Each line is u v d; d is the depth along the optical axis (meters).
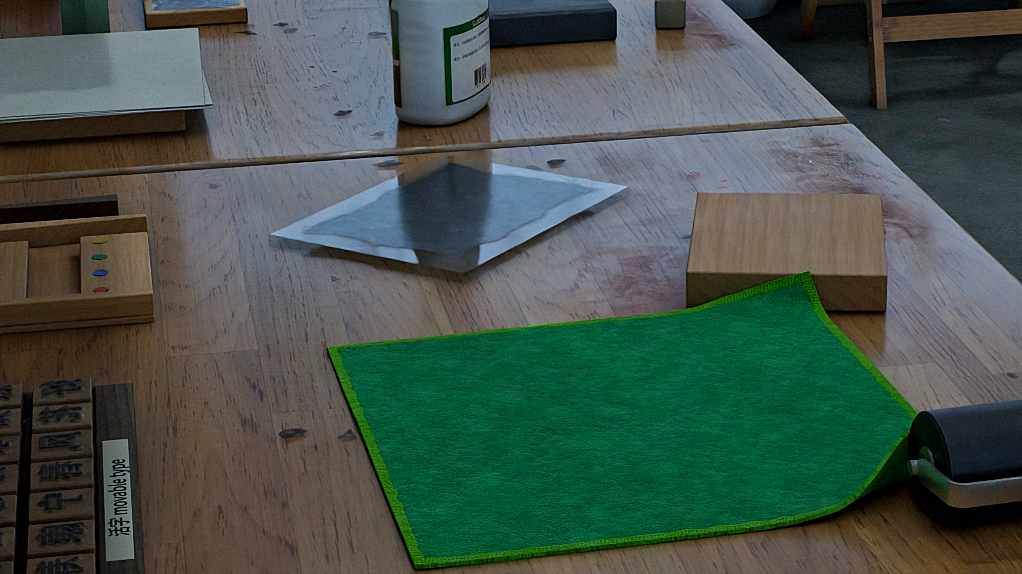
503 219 1.377
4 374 1.196
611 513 1.030
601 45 1.757
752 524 1.017
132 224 1.368
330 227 1.371
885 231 1.362
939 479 0.993
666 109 1.601
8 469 1.045
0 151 1.546
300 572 0.991
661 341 1.210
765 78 1.665
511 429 1.113
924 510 1.028
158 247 1.367
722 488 1.051
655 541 1.008
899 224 1.374
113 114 1.551
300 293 1.293
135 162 1.518
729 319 1.235
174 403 1.158
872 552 0.996
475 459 1.083
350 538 1.019
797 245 1.282
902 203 1.410
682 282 1.296
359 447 1.105
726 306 1.244
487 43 1.600
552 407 1.136
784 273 1.244
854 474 1.061
